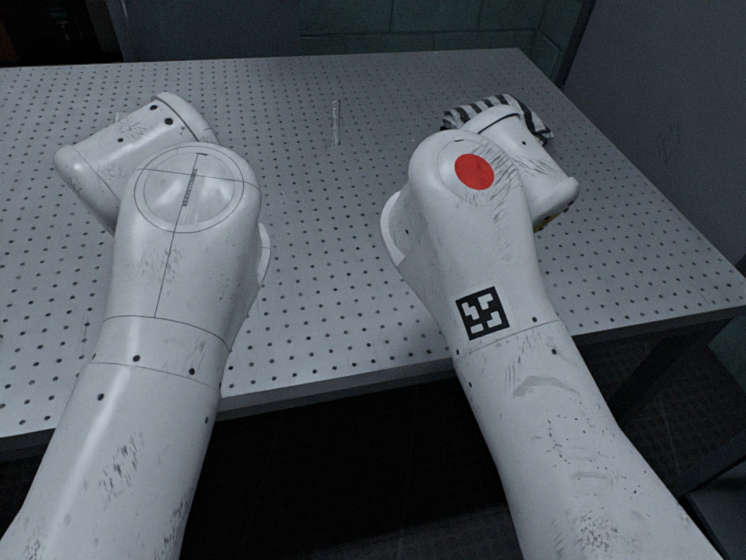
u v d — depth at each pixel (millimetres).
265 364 617
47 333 627
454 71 1205
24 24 1725
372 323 672
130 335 271
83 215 776
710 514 1091
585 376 306
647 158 1736
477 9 2139
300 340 645
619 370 1510
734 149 1420
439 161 333
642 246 816
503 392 301
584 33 1972
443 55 1262
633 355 1552
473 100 1113
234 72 1126
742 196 1414
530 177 372
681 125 1584
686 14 1517
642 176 954
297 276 720
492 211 327
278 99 1058
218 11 1294
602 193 908
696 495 1117
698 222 1566
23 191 805
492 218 326
